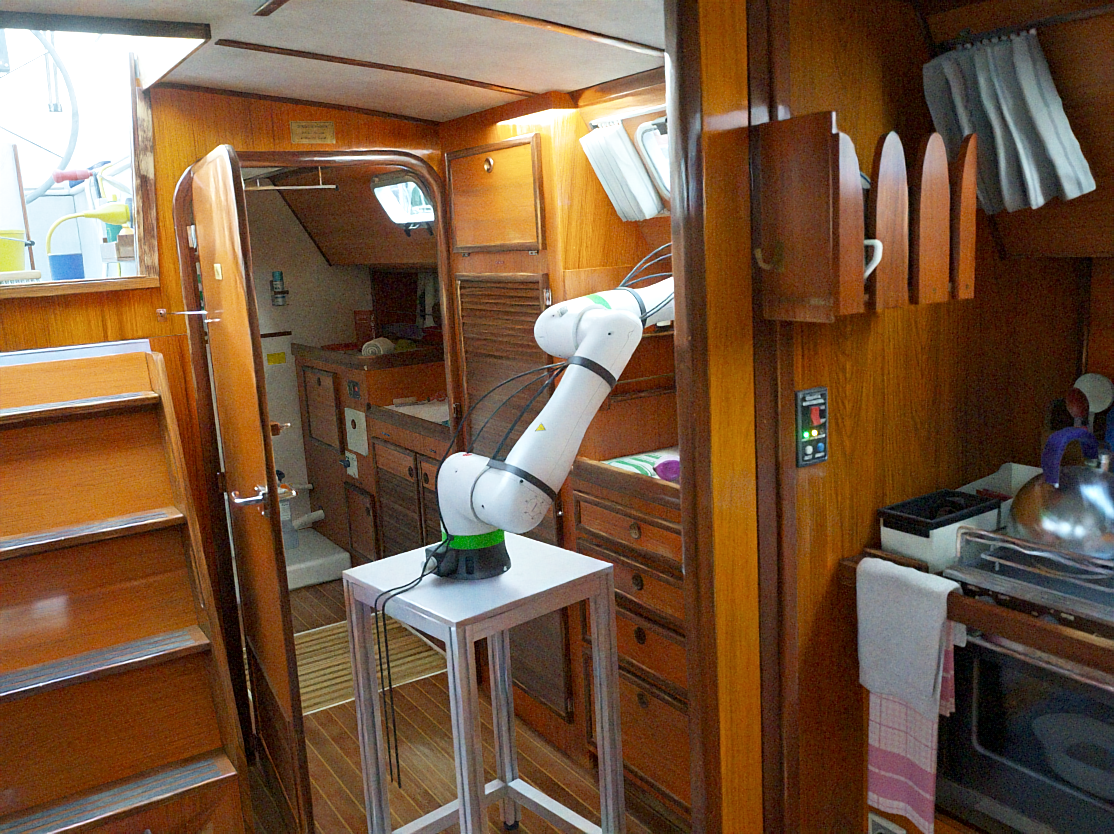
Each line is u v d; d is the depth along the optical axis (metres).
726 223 1.440
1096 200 1.619
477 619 1.872
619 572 2.447
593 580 2.071
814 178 1.381
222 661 2.359
